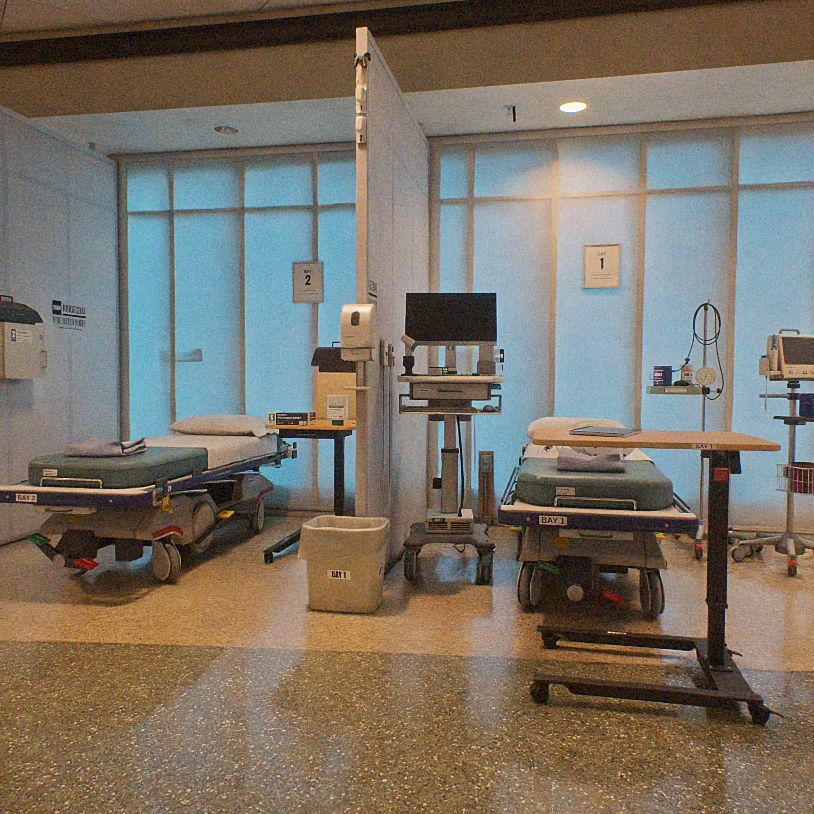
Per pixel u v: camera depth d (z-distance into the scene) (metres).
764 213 4.781
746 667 2.704
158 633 3.011
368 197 3.515
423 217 4.999
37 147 4.825
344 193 5.339
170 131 5.125
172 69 4.681
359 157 3.484
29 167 4.753
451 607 3.361
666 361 4.934
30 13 4.607
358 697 2.420
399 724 2.236
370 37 3.509
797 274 4.755
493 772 1.972
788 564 3.951
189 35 4.592
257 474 4.720
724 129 4.811
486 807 1.814
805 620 3.236
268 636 2.978
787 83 4.255
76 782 1.922
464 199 5.164
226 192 5.522
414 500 4.811
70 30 4.800
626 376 4.988
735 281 4.828
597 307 5.011
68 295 5.134
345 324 3.415
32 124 4.773
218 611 3.290
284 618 3.198
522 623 3.152
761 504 4.848
